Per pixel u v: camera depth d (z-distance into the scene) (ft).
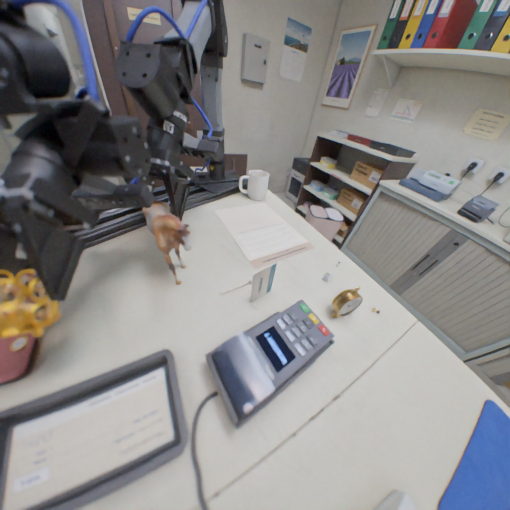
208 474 0.545
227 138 5.828
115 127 0.510
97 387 0.641
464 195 3.597
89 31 2.243
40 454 0.481
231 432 0.638
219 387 0.656
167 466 0.543
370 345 0.978
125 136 0.558
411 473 0.593
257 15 3.998
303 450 0.624
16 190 0.399
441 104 3.481
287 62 5.049
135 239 1.346
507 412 0.768
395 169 3.971
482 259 2.787
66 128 0.487
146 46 0.609
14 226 0.401
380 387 0.820
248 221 1.766
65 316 0.845
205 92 1.449
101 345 0.782
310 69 5.470
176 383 0.666
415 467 0.607
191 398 0.698
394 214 3.952
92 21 2.191
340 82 5.272
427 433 0.695
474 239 2.798
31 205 0.435
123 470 0.507
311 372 0.836
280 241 1.591
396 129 4.401
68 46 2.960
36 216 0.462
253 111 5.616
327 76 5.625
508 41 1.938
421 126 3.923
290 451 0.618
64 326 0.810
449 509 0.504
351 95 5.107
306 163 6.538
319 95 6.116
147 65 0.618
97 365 0.722
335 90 5.498
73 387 0.594
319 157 5.799
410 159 3.969
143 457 0.543
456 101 3.253
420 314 3.902
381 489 0.557
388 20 3.135
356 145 4.231
